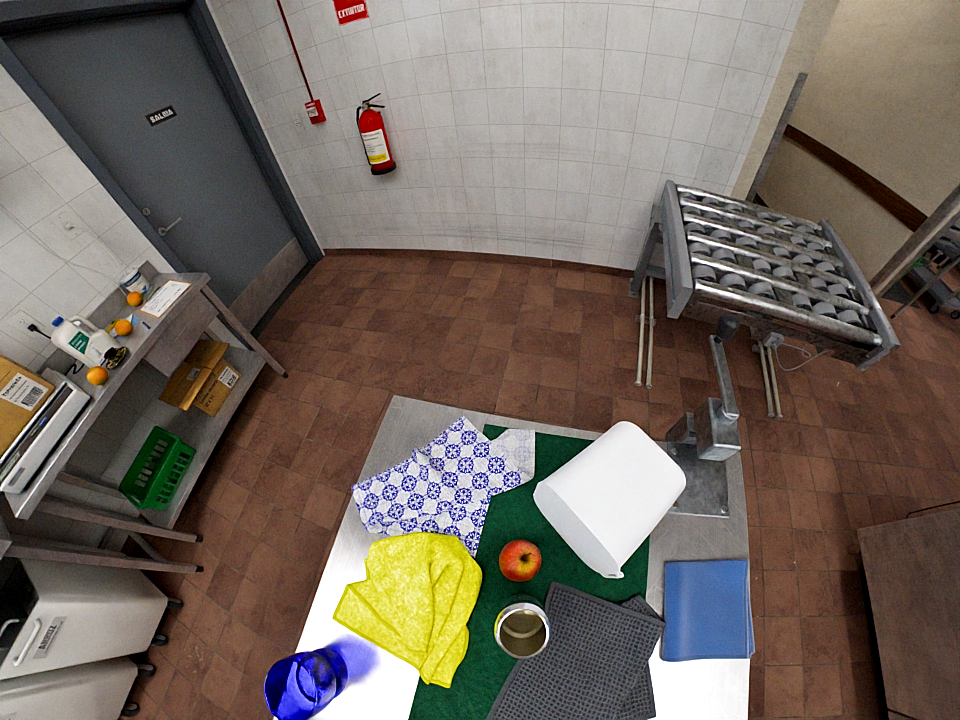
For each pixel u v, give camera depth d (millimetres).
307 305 2194
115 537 1033
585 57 1092
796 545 994
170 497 1097
